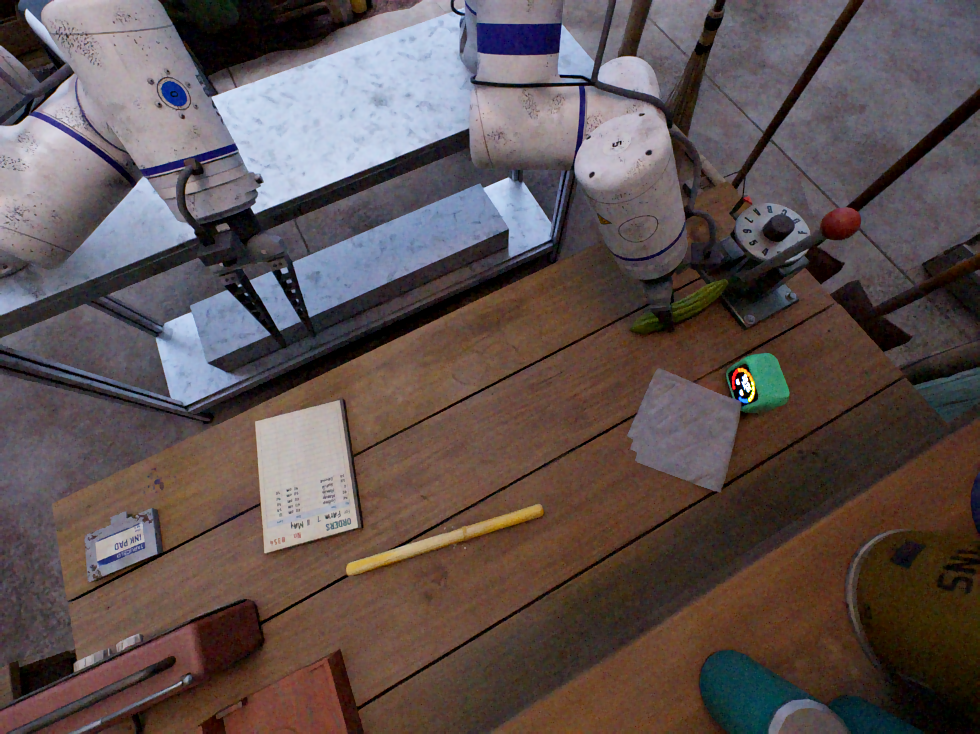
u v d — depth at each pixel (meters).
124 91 0.383
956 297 1.581
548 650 0.580
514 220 1.551
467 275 1.476
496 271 1.496
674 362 0.718
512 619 0.593
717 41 2.069
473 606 0.600
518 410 0.694
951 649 0.162
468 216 1.439
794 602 0.213
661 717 0.198
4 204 0.409
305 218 1.753
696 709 0.199
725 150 1.837
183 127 0.413
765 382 0.612
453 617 0.595
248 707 0.560
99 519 0.648
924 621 0.173
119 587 0.615
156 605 0.607
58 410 1.491
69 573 0.623
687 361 0.718
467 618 0.595
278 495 0.644
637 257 0.516
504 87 0.476
